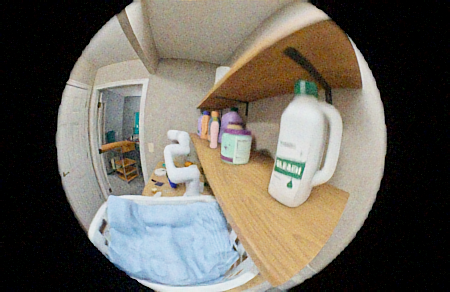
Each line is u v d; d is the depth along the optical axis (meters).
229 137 0.404
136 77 0.984
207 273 0.147
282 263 0.055
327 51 0.087
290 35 0.101
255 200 0.203
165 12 0.321
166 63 1.085
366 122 0.104
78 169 0.491
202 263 0.200
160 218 0.282
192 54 1.055
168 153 0.584
